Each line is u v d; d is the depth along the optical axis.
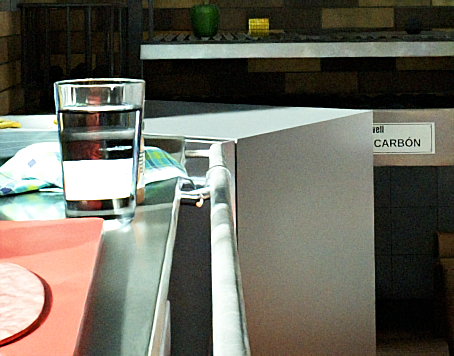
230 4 3.200
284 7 3.213
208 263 1.666
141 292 0.696
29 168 1.092
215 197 1.088
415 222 3.345
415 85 3.228
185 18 3.192
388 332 2.794
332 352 1.979
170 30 3.193
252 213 1.738
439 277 2.750
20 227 0.836
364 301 2.102
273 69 3.205
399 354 2.645
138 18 2.853
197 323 1.676
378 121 2.545
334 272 1.991
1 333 0.552
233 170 1.685
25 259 0.729
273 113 2.104
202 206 1.672
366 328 2.108
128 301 0.675
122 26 2.754
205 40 2.615
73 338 0.554
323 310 1.951
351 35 2.795
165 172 1.178
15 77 2.757
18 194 1.071
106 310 0.656
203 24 2.712
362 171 2.104
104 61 3.068
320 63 3.217
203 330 1.670
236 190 1.698
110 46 2.668
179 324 1.694
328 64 3.214
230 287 0.733
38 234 0.809
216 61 3.196
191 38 2.723
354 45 2.592
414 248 3.344
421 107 2.756
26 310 0.593
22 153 1.108
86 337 0.604
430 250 3.347
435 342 2.677
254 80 3.202
